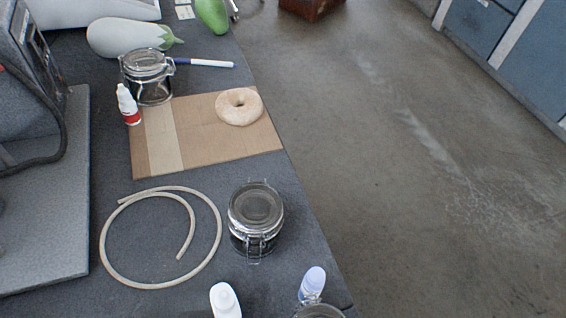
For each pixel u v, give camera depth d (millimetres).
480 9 2177
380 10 2718
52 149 512
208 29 786
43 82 476
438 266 1383
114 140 558
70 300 401
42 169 488
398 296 1295
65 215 446
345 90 2049
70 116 557
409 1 2857
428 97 2067
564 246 1486
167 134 569
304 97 1980
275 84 2035
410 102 2024
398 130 1865
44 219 441
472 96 2106
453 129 1904
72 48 703
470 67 2305
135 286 411
